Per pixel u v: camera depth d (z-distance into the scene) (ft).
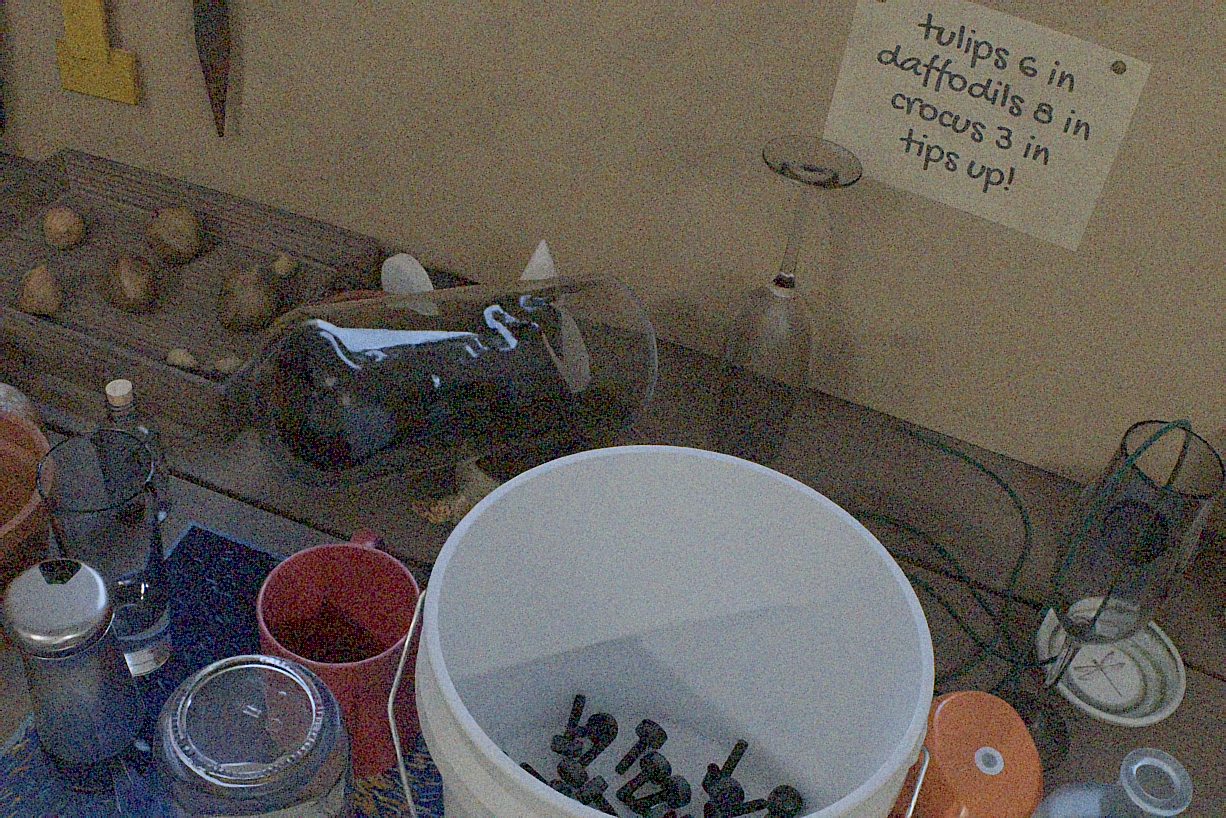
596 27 2.614
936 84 2.368
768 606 2.062
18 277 3.206
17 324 2.921
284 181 3.278
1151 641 2.468
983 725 2.019
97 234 3.331
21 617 1.988
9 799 2.244
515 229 3.073
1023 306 2.607
